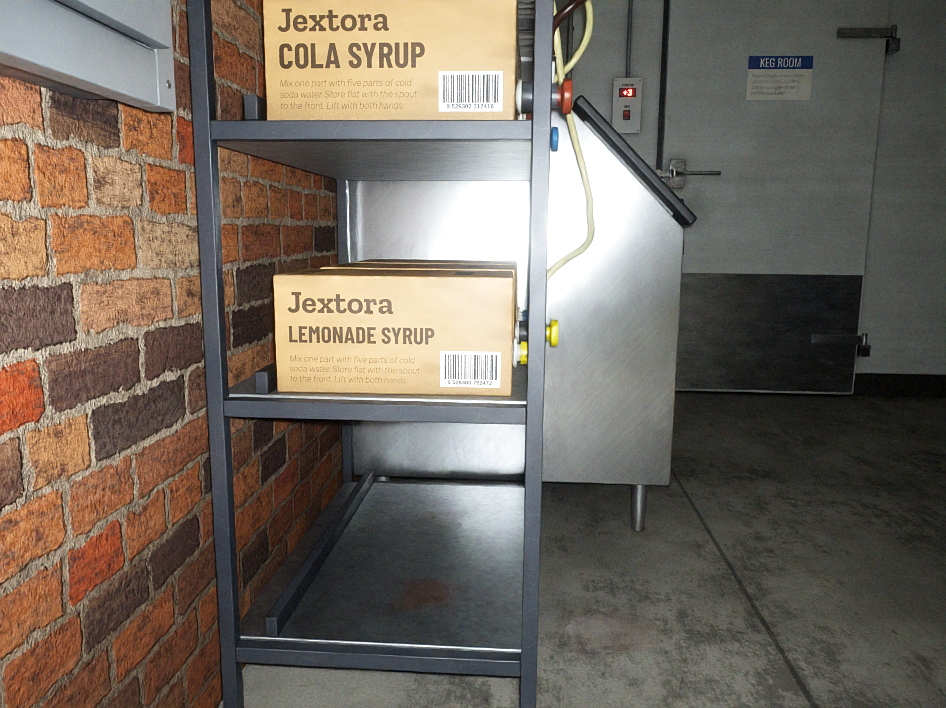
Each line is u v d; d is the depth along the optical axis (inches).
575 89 142.08
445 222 73.24
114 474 36.12
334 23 40.53
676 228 71.74
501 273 46.46
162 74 31.64
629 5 138.24
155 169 39.46
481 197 72.59
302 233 65.41
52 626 31.54
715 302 144.36
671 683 52.23
